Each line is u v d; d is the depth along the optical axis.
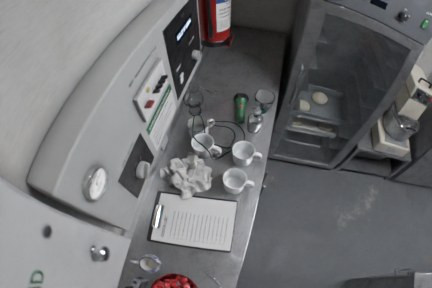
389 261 1.540
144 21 0.571
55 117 0.424
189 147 1.120
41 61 0.333
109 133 0.498
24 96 0.319
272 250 1.705
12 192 0.185
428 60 1.186
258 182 1.036
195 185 1.027
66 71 0.417
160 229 0.935
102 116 0.457
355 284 1.326
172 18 0.635
